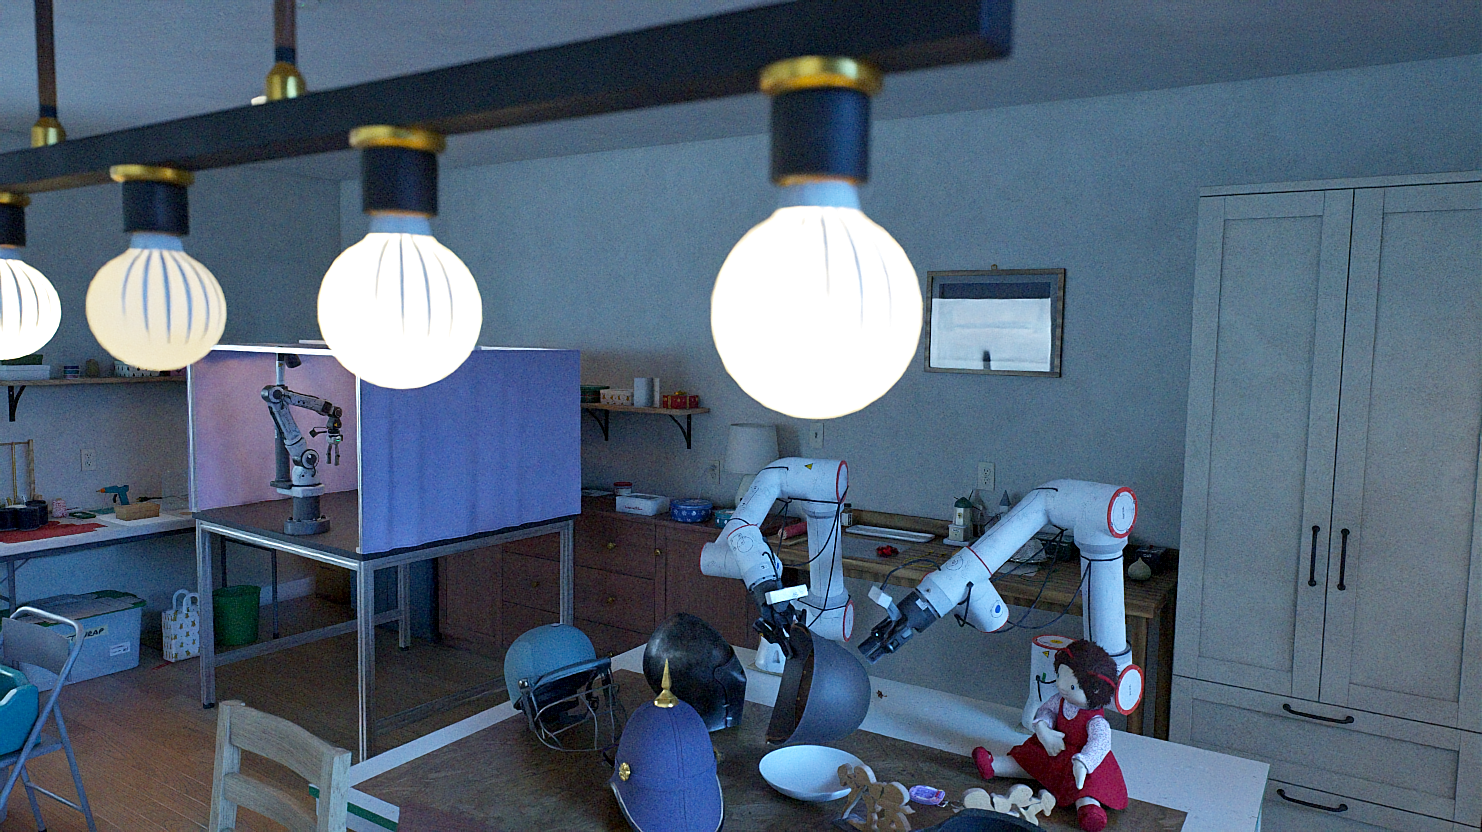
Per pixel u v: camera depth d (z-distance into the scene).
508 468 4.066
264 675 4.778
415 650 5.183
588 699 2.478
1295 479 2.888
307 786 3.641
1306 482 2.866
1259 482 2.940
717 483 4.754
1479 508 2.647
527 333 5.398
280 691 4.574
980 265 3.980
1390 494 2.761
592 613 4.643
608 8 2.775
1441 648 2.719
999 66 3.305
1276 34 2.907
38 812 3.235
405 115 0.487
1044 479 3.892
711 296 4.712
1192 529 3.042
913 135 4.102
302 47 3.222
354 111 0.509
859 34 0.351
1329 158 3.301
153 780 3.668
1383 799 2.809
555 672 2.301
